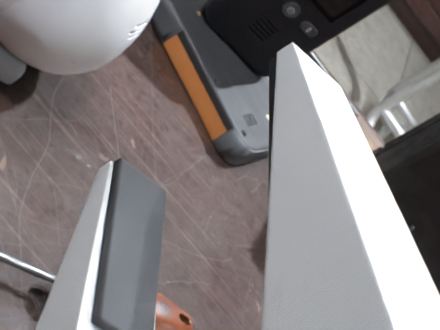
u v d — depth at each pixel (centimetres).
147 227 16.8
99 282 15.5
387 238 12.4
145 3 48.5
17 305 45.0
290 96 14.5
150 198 17.2
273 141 14.1
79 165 52.8
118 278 15.7
